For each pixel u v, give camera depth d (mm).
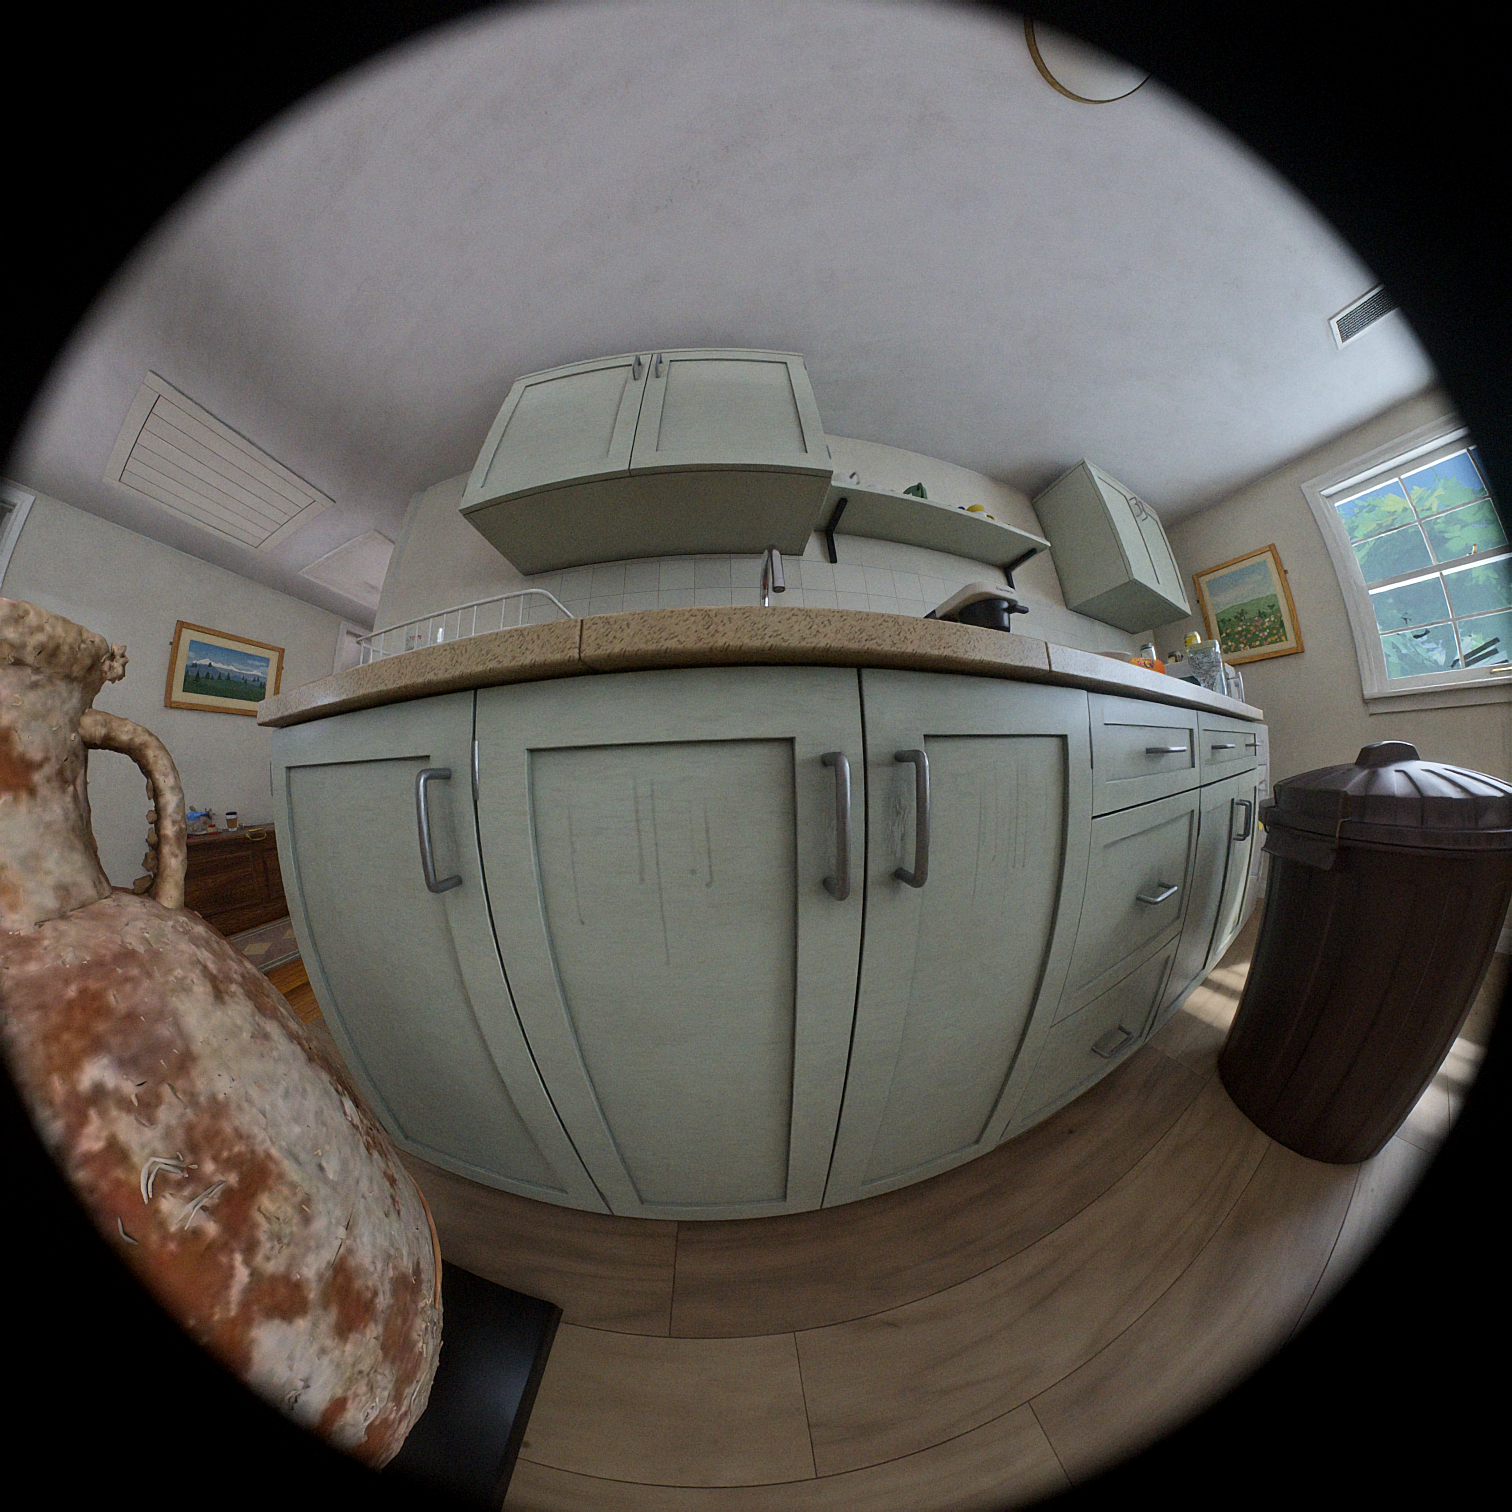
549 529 626
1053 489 798
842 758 195
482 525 542
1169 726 268
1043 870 248
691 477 540
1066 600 918
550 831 221
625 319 413
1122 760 262
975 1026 242
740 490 588
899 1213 218
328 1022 181
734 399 520
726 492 593
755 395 524
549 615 803
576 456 496
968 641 212
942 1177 259
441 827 207
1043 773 249
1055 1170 183
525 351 425
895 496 671
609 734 218
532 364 473
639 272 289
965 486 909
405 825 210
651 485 550
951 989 240
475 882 208
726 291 365
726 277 326
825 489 578
